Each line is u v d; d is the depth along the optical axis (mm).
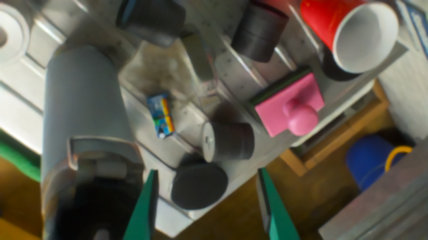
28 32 400
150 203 173
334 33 440
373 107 1782
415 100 1407
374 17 473
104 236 287
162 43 448
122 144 334
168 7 434
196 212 673
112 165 282
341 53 486
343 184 2145
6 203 1577
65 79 396
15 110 484
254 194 1975
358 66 473
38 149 523
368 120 1799
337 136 1809
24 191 1573
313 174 2027
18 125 496
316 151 1830
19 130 500
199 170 597
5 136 543
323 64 561
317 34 504
